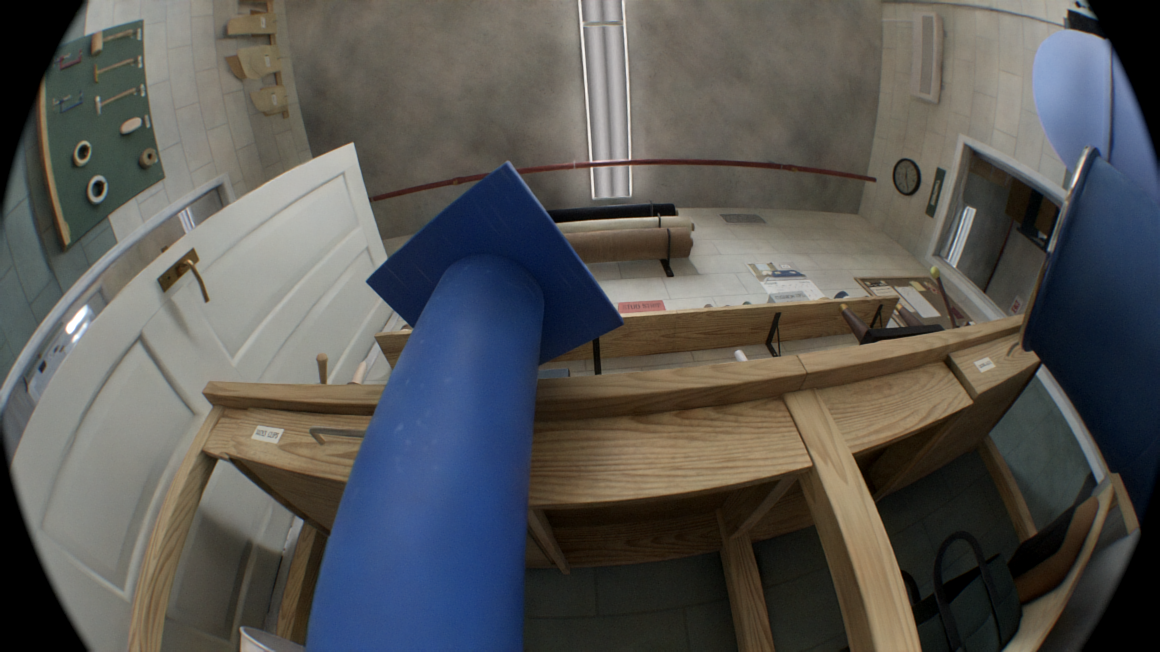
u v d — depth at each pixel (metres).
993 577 0.173
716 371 0.438
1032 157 0.558
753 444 0.387
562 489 0.367
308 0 1.168
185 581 0.248
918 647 0.123
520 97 1.938
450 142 2.090
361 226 1.345
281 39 1.254
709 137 2.127
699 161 2.079
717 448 0.390
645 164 2.099
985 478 0.574
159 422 0.342
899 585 0.193
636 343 1.245
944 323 1.225
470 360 0.240
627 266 1.815
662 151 2.201
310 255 1.008
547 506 0.358
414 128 1.993
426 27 1.549
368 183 2.200
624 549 0.669
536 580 0.688
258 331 0.749
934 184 1.464
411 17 1.482
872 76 1.643
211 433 0.400
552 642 0.561
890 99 1.628
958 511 0.547
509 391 0.245
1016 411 0.693
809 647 0.446
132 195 0.508
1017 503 0.371
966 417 0.403
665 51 1.755
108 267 0.443
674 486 0.358
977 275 2.819
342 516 0.143
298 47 1.395
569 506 0.359
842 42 1.525
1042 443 0.501
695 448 0.394
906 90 1.423
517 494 0.200
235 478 0.560
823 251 1.879
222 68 0.857
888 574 0.209
